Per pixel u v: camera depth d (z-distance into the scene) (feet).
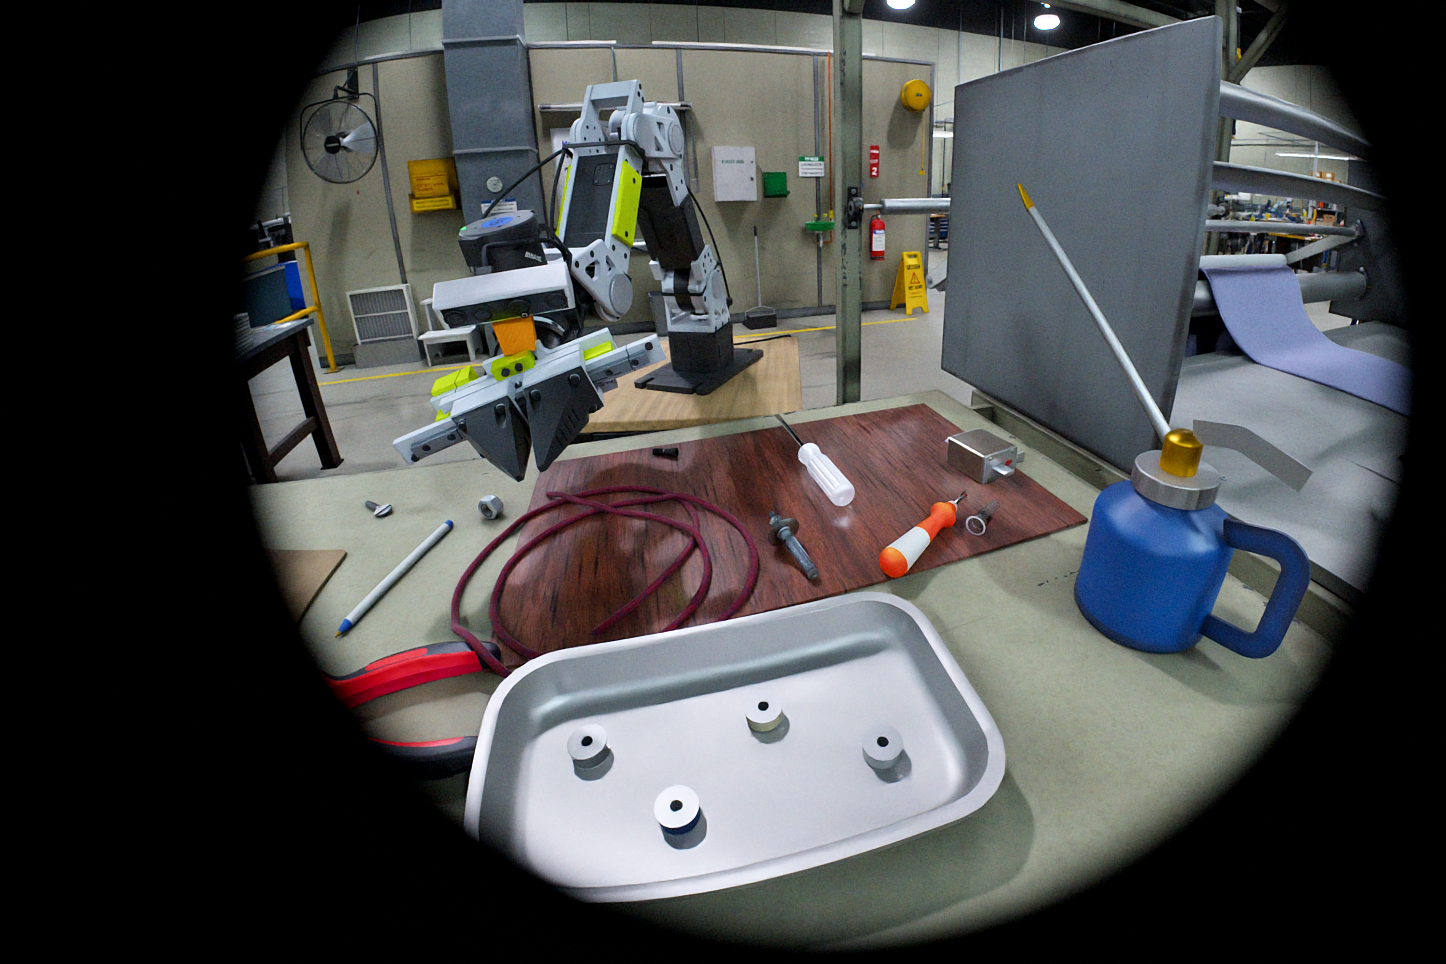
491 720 0.725
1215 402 2.142
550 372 1.141
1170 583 0.888
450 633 1.005
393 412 9.635
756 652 0.954
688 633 0.924
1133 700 0.846
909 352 12.987
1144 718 0.808
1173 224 1.426
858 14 3.333
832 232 16.537
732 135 14.664
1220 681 0.854
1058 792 0.703
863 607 1.004
